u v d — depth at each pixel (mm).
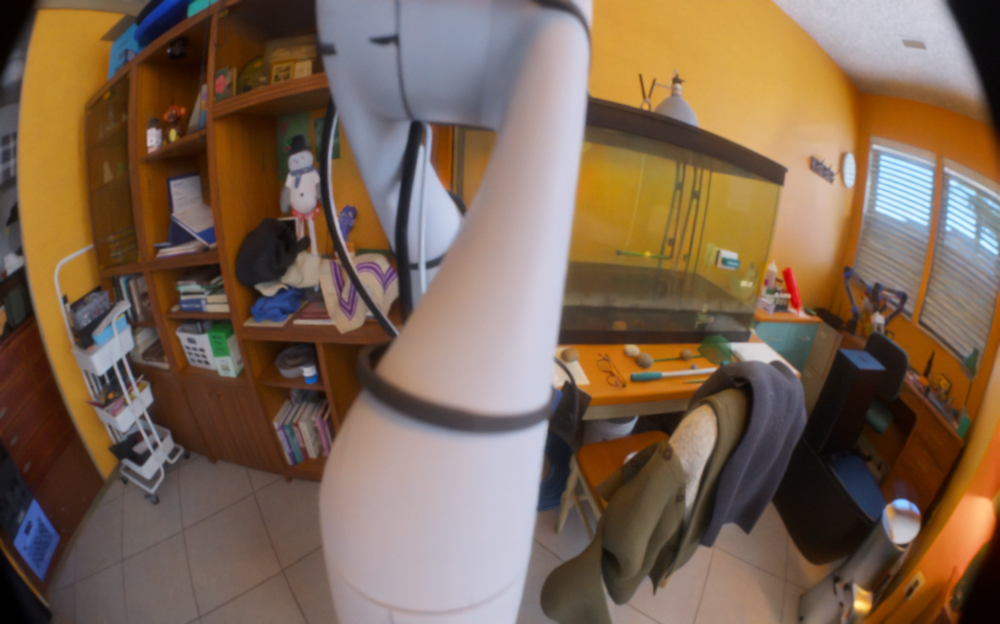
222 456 1219
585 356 925
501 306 80
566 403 480
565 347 966
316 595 863
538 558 1104
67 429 779
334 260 1237
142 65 522
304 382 1115
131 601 440
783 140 1231
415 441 79
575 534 1194
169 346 970
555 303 90
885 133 857
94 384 767
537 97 76
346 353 1259
